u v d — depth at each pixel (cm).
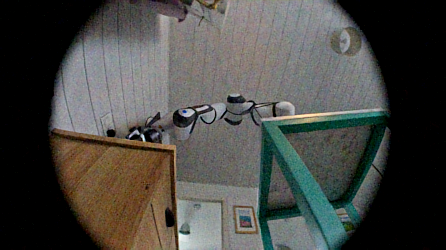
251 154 237.7
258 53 168.8
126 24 80.0
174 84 184.9
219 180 264.7
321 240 14.1
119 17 71.7
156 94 150.0
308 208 17.4
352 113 37.7
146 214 27.7
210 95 191.9
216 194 250.2
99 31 59.8
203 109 79.7
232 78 182.2
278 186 50.6
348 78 180.5
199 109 77.9
